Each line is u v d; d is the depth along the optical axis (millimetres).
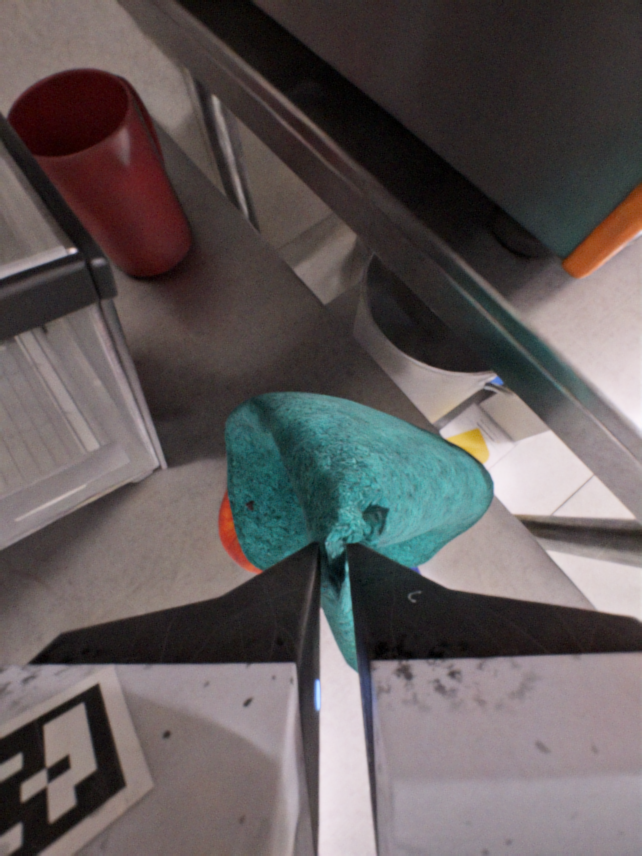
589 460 160
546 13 82
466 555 214
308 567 71
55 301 85
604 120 86
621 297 144
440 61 109
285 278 267
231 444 182
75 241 85
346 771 187
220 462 232
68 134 218
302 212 623
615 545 232
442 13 100
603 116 86
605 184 94
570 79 86
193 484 229
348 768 187
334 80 181
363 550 83
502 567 211
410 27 110
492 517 219
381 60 125
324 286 893
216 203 287
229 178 395
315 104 177
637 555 217
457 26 99
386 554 202
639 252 150
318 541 97
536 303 145
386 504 94
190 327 258
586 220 104
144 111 243
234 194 416
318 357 250
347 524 83
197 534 221
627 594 888
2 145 93
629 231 96
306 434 122
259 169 495
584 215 104
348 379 245
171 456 234
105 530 223
